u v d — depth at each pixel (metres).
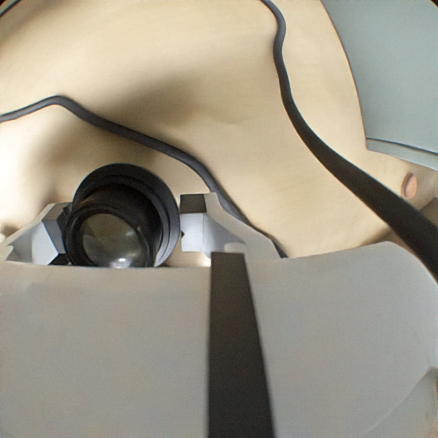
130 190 0.062
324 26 0.072
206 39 0.074
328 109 0.104
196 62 0.081
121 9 0.051
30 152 0.077
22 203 0.088
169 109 0.091
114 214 0.053
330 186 0.130
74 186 0.096
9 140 0.066
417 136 0.065
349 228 0.154
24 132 0.069
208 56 0.080
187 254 0.131
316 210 0.137
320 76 0.093
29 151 0.076
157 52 0.073
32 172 0.083
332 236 0.152
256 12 0.067
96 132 0.087
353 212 0.147
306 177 0.123
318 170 0.123
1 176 0.073
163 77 0.082
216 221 0.060
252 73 0.088
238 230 0.056
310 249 0.152
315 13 0.066
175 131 0.097
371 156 0.126
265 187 0.121
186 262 0.134
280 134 0.108
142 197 0.064
